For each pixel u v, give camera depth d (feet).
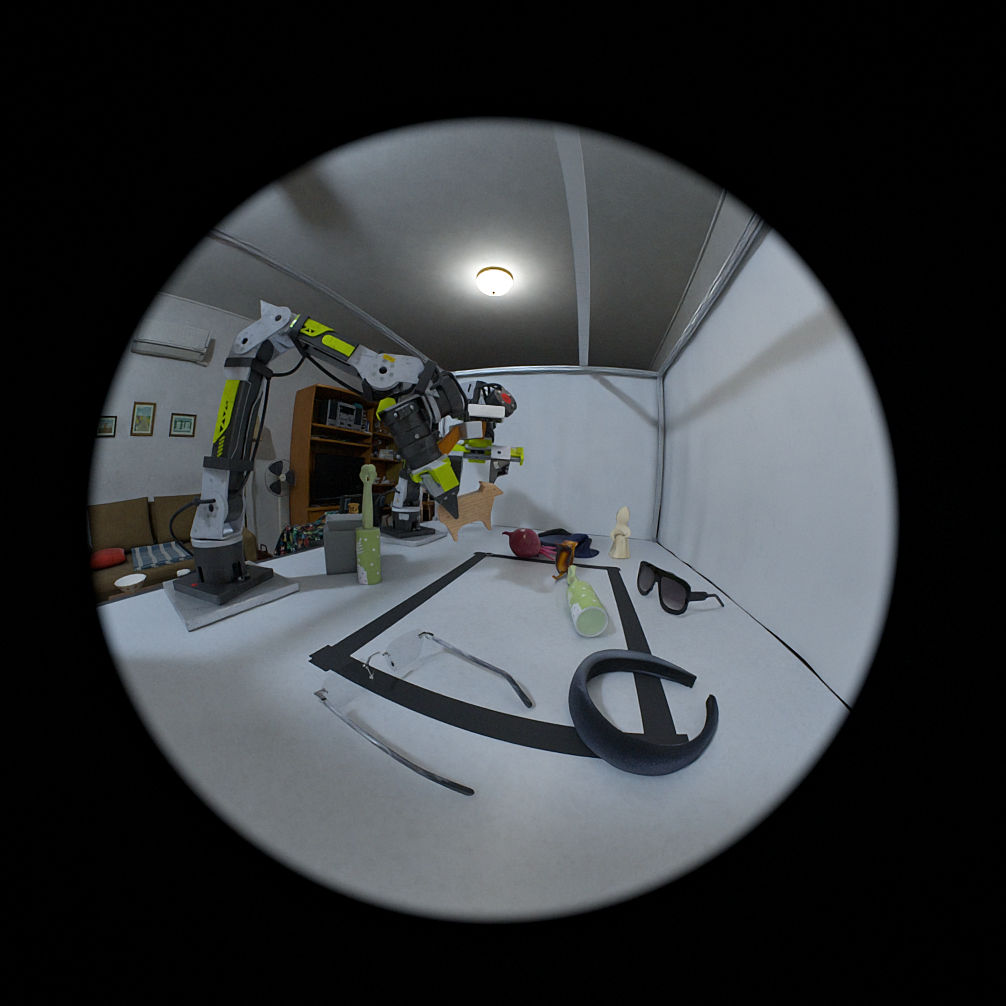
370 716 0.586
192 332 3.693
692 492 2.258
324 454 9.485
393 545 2.507
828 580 0.581
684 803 0.293
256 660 0.668
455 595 1.491
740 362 1.230
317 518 9.216
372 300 6.588
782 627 0.828
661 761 0.377
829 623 0.520
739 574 1.328
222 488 0.936
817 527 0.686
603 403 3.425
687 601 1.161
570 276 5.450
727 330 1.290
